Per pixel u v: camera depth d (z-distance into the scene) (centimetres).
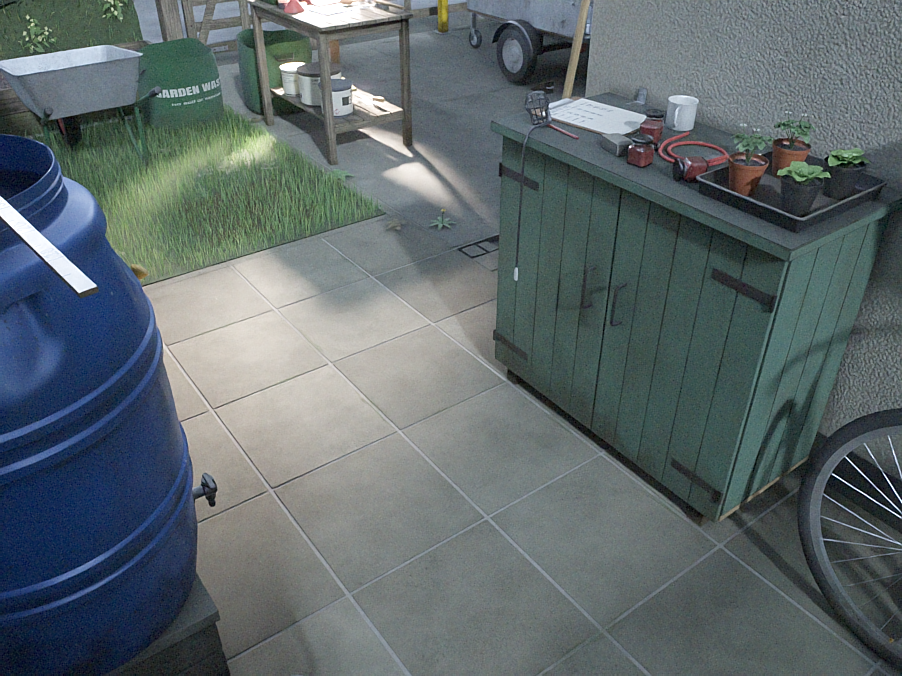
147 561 143.8
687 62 222.3
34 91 370.4
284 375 276.6
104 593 137.8
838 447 179.7
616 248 205.5
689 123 217.7
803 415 212.2
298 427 253.2
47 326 114.3
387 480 233.2
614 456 241.9
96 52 443.7
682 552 210.4
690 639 187.9
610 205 202.0
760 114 208.9
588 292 220.7
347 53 649.8
